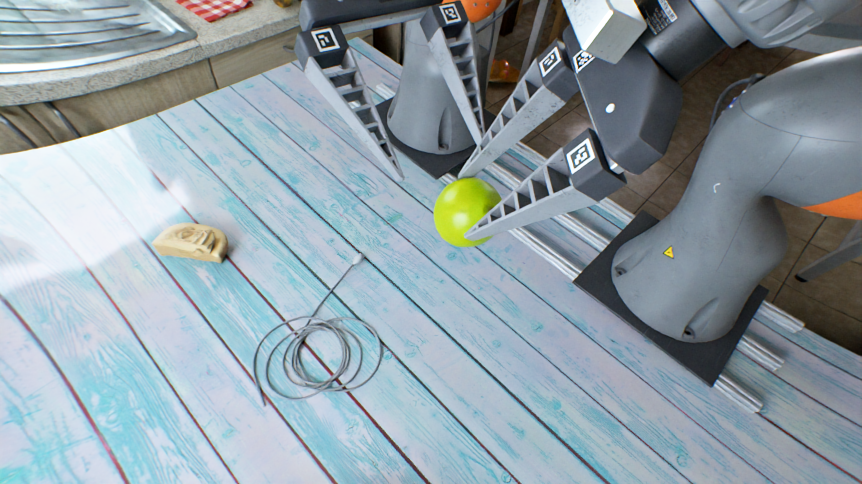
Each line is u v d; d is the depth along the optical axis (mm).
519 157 1096
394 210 950
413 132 1014
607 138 276
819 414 770
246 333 750
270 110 1108
